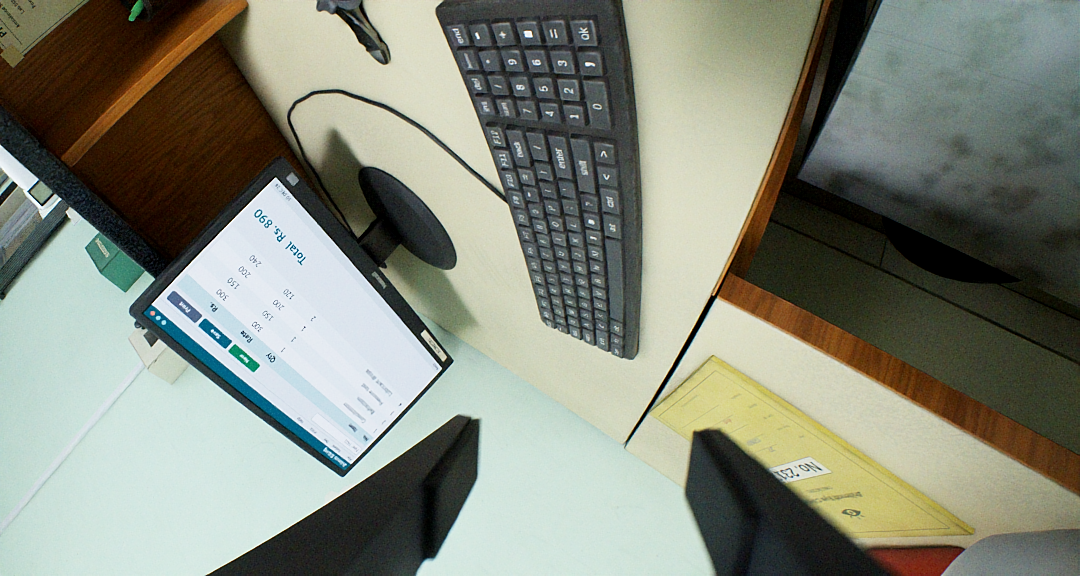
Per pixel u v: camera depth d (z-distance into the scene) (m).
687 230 0.293
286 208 0.566
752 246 0.347
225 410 1.204
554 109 0.289
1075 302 0.134
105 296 1.764
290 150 0.824
